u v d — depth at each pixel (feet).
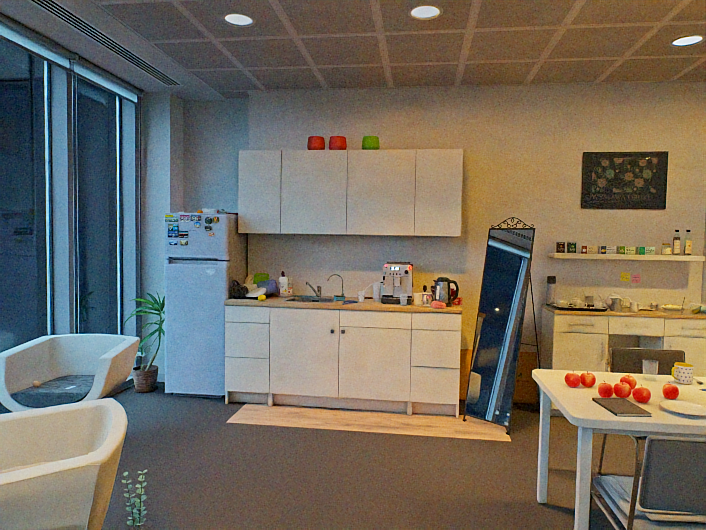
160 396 14.894
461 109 14.921
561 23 10.521
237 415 13.400
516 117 14.728
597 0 9.507
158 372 16.448
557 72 13.513
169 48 12.293
